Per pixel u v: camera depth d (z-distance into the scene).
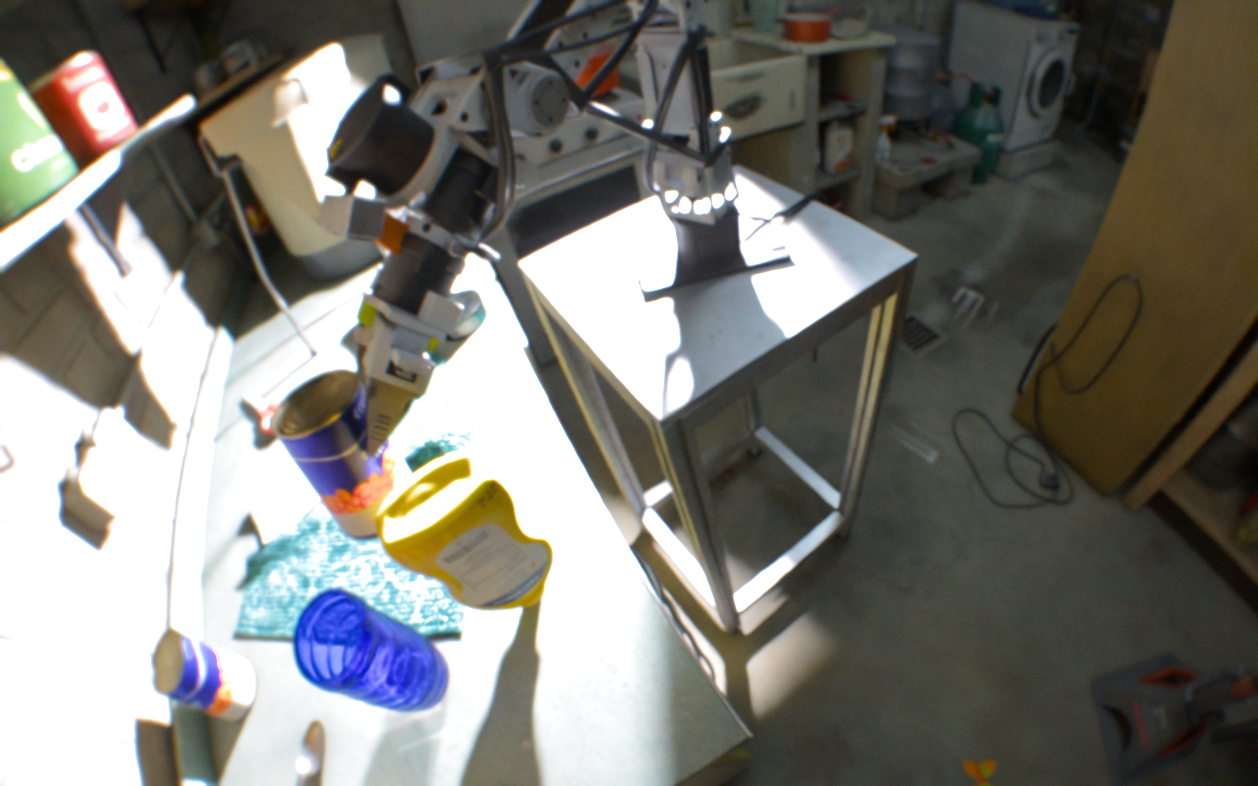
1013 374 1.767
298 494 0.492
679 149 0.480
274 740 0.307
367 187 0.741
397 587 0.428
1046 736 1.012
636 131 0.415
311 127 0.436
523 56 0.262
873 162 2.206
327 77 0.407
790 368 1.807
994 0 2.230
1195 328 0.948
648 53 0.459
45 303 0.225
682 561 1.221
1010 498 1.451
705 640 1.226
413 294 0.296
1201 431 1.067
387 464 0.313
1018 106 2.454
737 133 1.660
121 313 0.383
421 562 0.281
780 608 1.277
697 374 0.559
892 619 1.245
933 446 1.582
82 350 0.288
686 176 0.554
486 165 0.303
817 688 1.142
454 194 0.296
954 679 1.133
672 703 0.376
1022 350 1.845
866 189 2.303
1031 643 1.171
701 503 0.696
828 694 1.131
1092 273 1.138
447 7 1.202
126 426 0.325
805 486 1.381
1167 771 0.887
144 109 0.444
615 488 1.516
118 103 0.216
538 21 0.315
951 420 1.644
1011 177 2.763
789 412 1.683
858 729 1.073
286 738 0.312
